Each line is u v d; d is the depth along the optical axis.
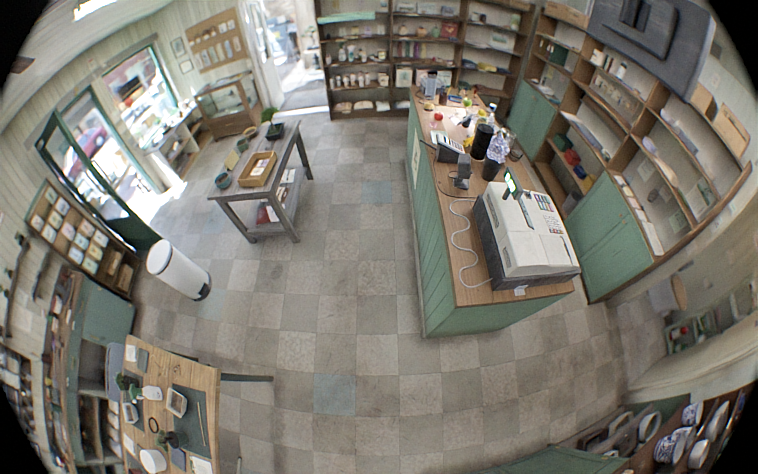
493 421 1.217
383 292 1.798
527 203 0.852
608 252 1.368
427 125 1.437
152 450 0.454
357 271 1.897
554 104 1.903
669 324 1.208
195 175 2.700
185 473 0.462
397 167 2.542
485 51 2.368
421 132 1.446
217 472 0.526
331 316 1.701
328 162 2.622
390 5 1.821
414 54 2.490
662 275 0.895
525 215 0.786
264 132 1.832
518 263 0.682
